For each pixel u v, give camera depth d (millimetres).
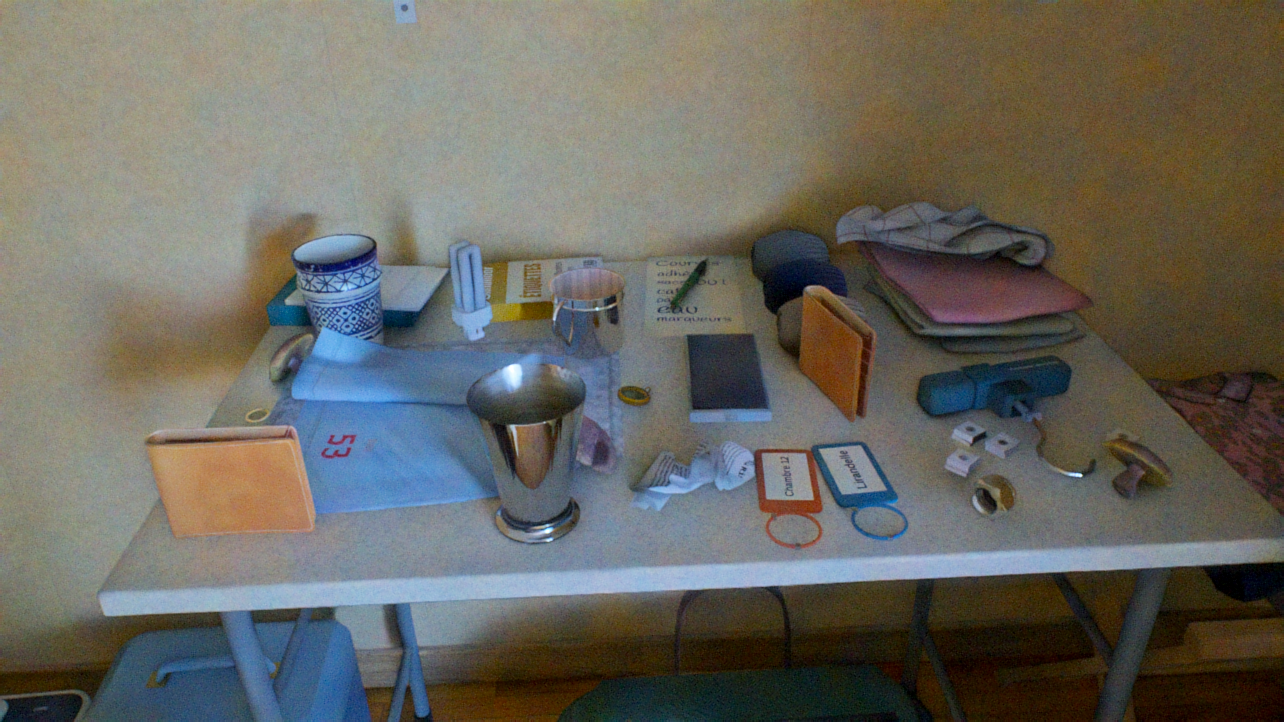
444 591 663
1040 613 1486
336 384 859
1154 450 773
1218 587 935
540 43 1033
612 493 738
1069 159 1123
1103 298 1216
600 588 667
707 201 1130
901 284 950
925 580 1321
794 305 917
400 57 1034
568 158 1097
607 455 748
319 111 1058
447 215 1124
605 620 1454
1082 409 829
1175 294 1218
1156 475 701
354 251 938
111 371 1207
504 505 691
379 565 671
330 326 902
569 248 1152
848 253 1170
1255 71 1081
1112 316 1230
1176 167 1134
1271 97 1097
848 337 792
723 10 1024
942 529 692
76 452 1265
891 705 1140
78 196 1094
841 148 1105
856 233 1041
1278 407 1065
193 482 676
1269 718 1401
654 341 958
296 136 1071
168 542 699
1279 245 1190
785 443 793
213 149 1074
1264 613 1489
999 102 1086
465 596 666
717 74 1057
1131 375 878
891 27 1040
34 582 1370
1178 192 1149
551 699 1462
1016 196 1143
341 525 711
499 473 664
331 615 1425
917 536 686
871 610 1467
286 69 1035
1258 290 1220
